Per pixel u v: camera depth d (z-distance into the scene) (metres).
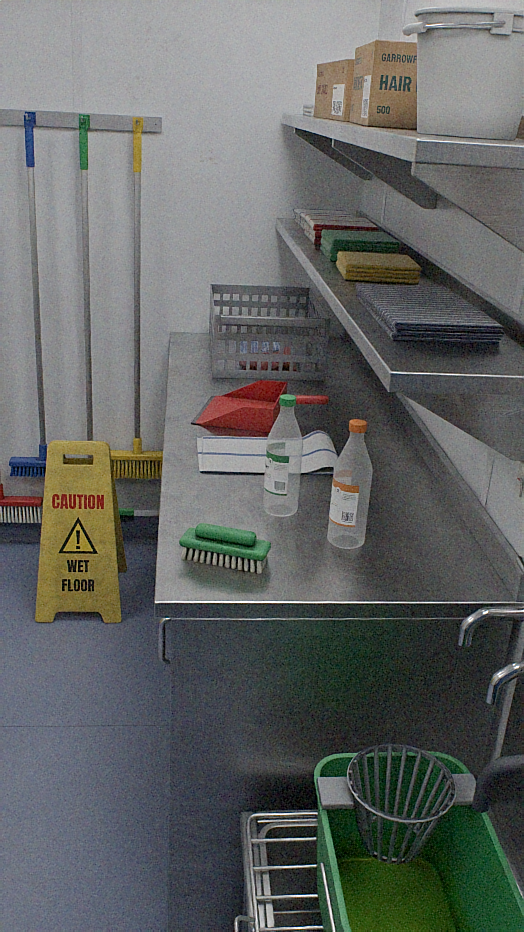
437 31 1.338
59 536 2.925
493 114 1.366
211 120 2.911
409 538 1.763
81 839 2.116
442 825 1.456
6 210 2.971
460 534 1.793
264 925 1.407
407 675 1.602
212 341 2.748
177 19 2.776
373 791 1.447
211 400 2.477
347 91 2.020
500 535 1.667
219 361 2.835
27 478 3.385
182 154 2.948
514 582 1.563
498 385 1.381
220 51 2.826
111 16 2.756
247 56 2.840
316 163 2.998
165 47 2.807
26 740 2.427
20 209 2.974
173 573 1.582
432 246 2.193
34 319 3.074
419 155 1.226
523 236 1.395
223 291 3.040
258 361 2.679
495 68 1.329
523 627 1.577
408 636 1.566
